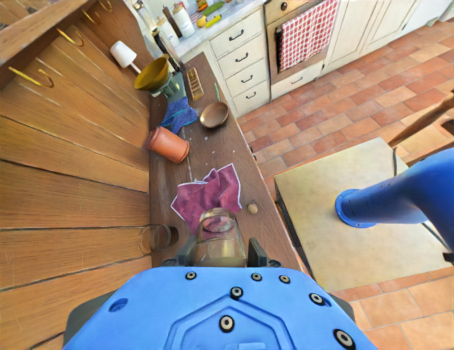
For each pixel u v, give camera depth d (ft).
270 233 0.999
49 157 0.868
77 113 1.157
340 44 3.586
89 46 1.563
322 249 1.239
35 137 0.833
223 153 1.409
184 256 0.310
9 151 0.704
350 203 1.102
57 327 0.621
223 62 3.275
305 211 1.404
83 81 1.323
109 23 1.692
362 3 2.834
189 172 1.490
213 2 2.950
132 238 1.199
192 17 3.252
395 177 0.684
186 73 2.341
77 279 0.767
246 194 1.170
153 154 1.846
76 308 0.180
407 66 3.659
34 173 0.771
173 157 1.388
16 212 0.652
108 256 0.969
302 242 1.319
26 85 0.875
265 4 2.456
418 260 0.976
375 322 2.310
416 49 3.722
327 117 4.055
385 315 2.294
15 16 0.932
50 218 0.766
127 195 1.329
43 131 0.886
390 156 1.280
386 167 1.264
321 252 1.234
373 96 3.743
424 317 2.110
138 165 1.621
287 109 4.662
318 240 1.276
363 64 4.202
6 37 0.442
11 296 0.541
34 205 0.723
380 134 3.357
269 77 4.025
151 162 1.801
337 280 1.121
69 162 0.970
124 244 1.113
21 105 0.816
